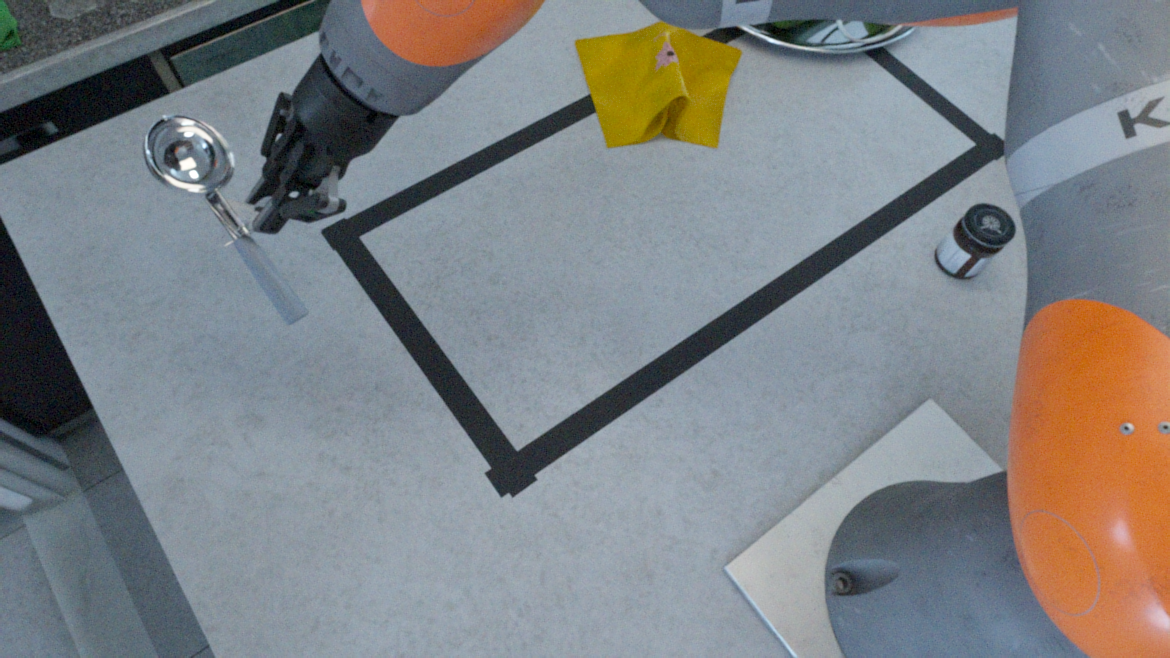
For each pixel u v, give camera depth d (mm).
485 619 710
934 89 1067
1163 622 346
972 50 1109
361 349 834
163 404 792
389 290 870
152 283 858
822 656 699
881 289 906
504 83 1030
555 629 710
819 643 704
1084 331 397
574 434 800
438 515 753
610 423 808
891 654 648
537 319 863
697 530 760
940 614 585
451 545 740
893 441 802
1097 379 382
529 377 828
